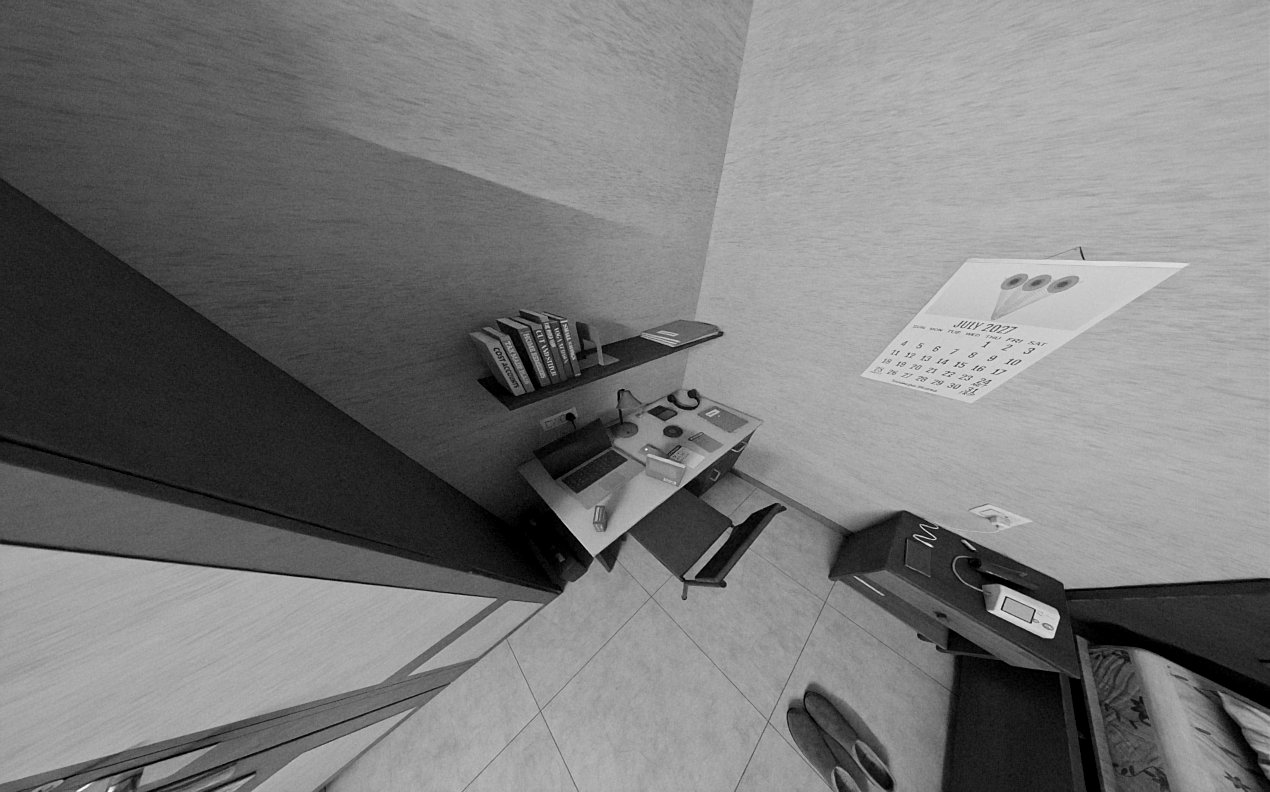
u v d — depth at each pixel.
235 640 0.299
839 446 1.176
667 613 1.181
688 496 1.273
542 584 1.013
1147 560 0.730
